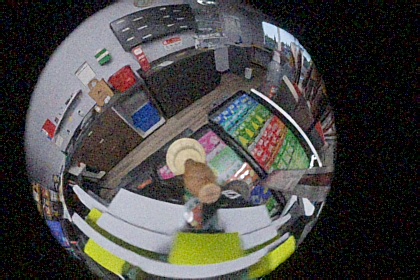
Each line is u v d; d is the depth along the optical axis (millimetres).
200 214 214
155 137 1635
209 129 340
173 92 1313
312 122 100
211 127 326
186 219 226
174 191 72
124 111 1413
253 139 261
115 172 1562
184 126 1568
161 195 60
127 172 1474
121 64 892
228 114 323
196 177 60
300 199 77
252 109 308
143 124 1468
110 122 1027
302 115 145
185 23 629
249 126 280
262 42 1024
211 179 54
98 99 932
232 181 147
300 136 172
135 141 1502
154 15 382
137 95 1403
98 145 1095
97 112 969
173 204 51
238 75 1865
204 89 1581
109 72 868
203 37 974
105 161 1349
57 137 723
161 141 1562
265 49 1097
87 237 156
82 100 839
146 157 1490
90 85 772
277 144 222
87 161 1090
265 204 167
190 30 865
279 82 340
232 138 278
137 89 1328
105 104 968
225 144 299
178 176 103
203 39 1046
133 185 323
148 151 1548
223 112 330
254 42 1259
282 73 375
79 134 927
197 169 66
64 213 361
